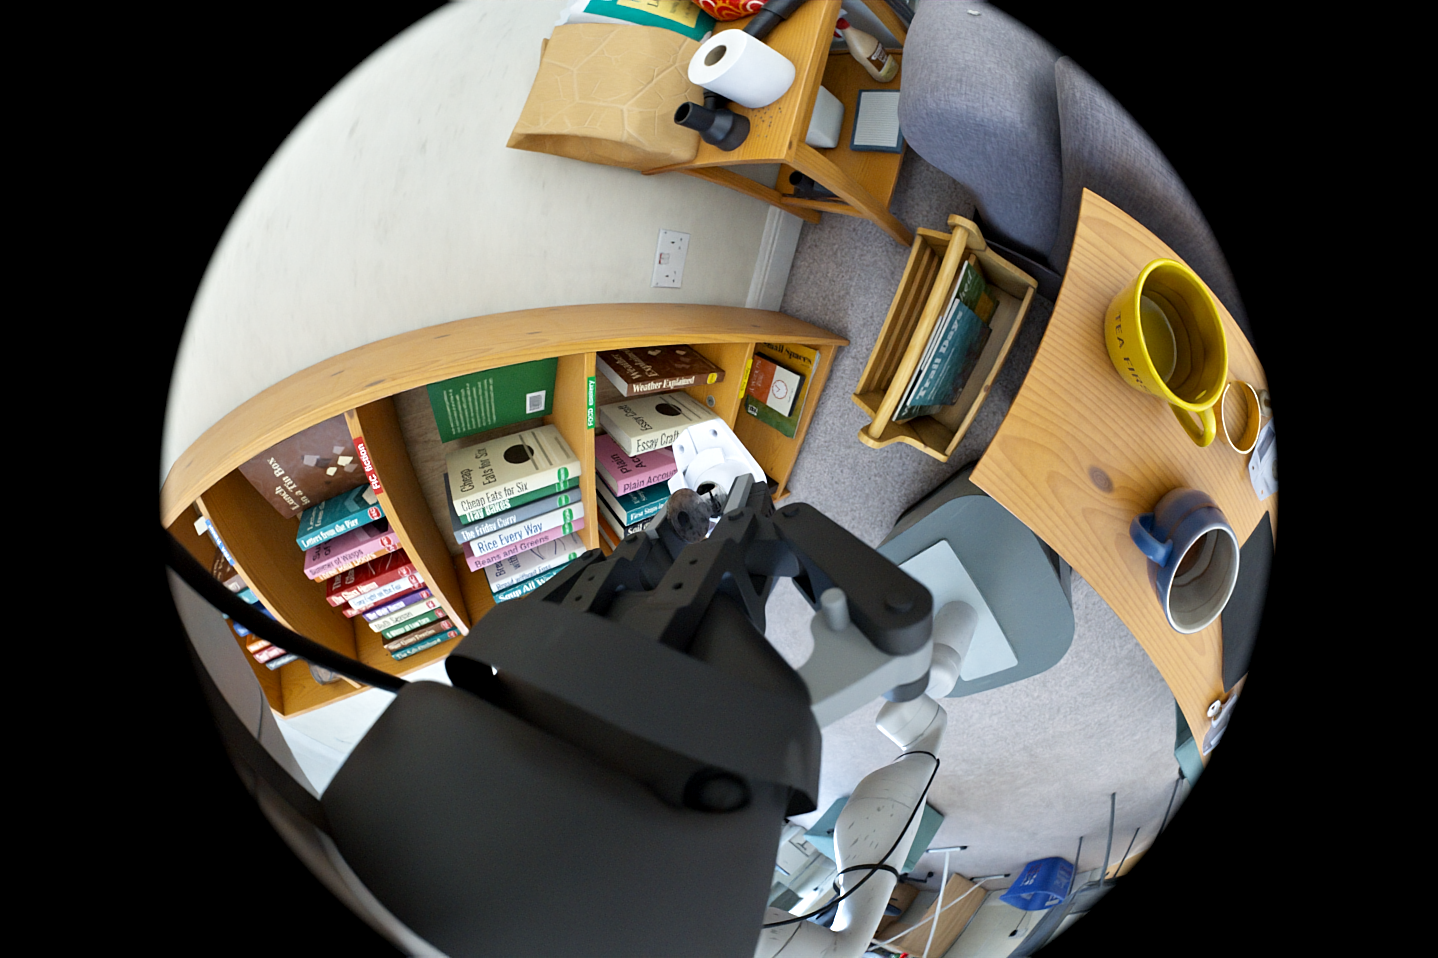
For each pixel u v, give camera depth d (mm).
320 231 147
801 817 2154
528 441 589
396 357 306
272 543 221
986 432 678
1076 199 106
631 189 519
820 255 841
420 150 197
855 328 859
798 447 1062
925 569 618
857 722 1314
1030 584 450
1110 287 96
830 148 506
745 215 727
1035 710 642
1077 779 431
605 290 650
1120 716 355
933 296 376
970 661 566
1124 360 93
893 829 181
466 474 485
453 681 51
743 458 163
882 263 721
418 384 286
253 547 160
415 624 482
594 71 198
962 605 553
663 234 632
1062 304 137
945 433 677
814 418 1071
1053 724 578
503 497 498
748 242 795
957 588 568
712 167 513
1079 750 465
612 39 154
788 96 236
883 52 210
